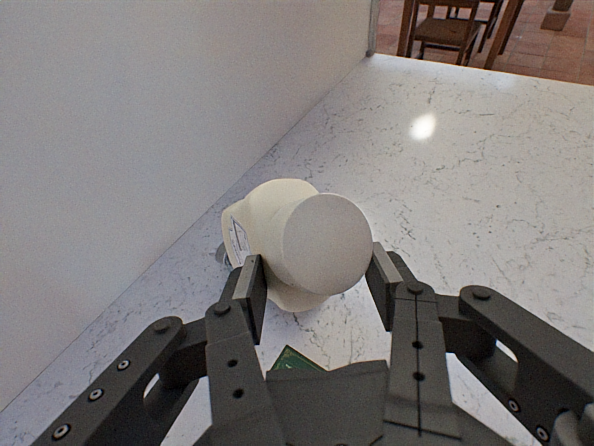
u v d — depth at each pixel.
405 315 0.088
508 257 0.529
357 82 0.974
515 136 0.736
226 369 0.071
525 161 0.678
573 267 0.507
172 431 0.407
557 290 0.485
